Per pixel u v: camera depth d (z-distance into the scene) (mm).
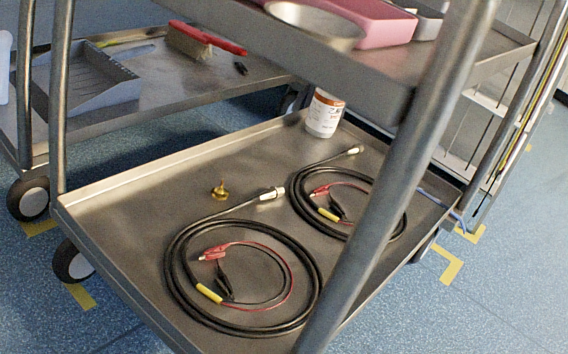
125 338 628
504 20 1009
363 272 304
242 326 524
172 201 685
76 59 985
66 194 598
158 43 1187
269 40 287
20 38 529
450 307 868
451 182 1308
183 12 326
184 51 1169
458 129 1100
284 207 748
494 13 209
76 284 678
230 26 303
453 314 852
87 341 600
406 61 369
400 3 538
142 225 625
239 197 738
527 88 744
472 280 956
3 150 689
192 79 1050
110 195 655
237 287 582
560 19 666
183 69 1085
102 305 663
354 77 259
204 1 310
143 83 973
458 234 1093
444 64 224
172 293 539
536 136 1946
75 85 884
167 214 658
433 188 933
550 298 967
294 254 663
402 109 252
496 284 965
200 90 1013
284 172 832
